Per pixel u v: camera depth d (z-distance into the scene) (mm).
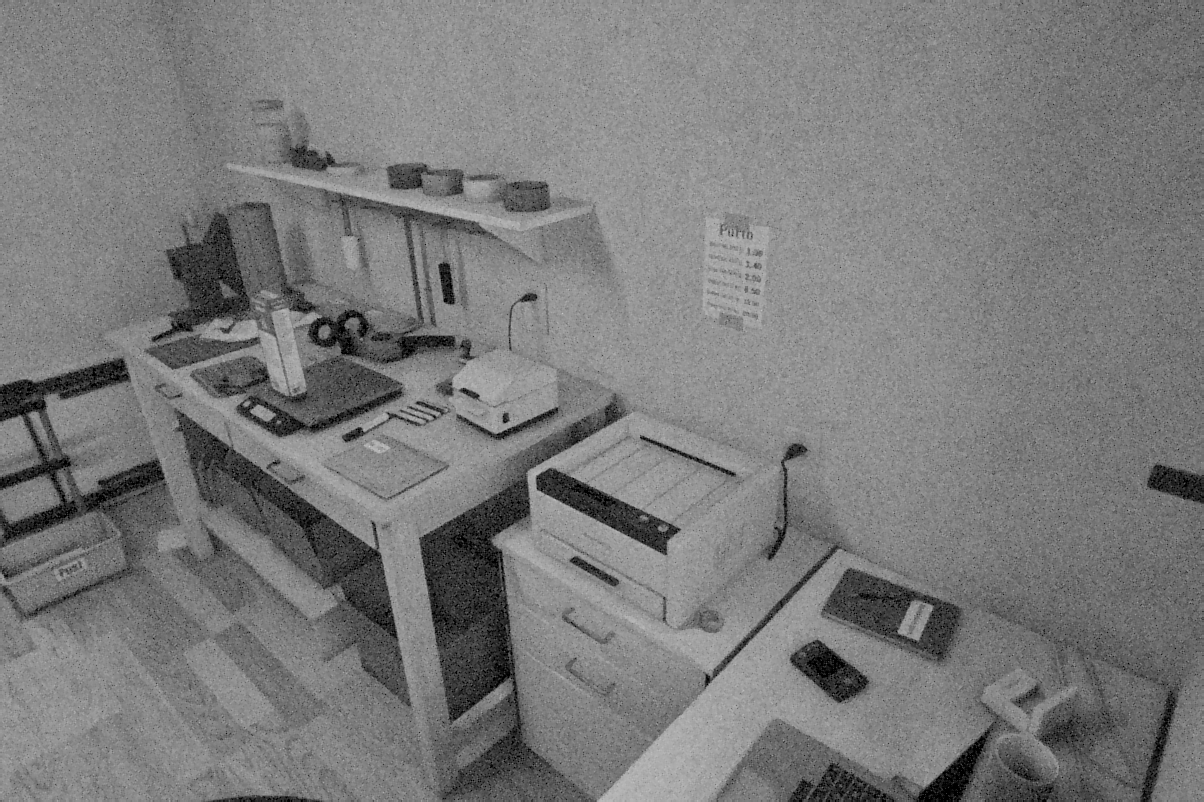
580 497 1443
